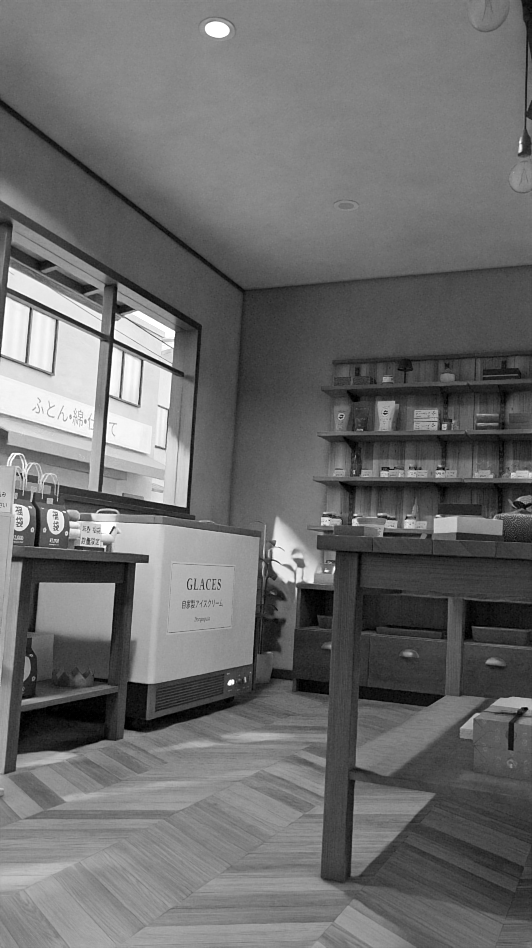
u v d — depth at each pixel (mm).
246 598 4104
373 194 4037
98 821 2158
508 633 4281
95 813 2224
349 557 1911
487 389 4712
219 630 3834
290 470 5262
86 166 3915
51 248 3772
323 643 4553
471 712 2754
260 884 1794
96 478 4138
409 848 2086
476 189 3924
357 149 3616
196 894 1720
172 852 1960
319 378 5257
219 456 5252
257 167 3831
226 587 3896
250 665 4166
